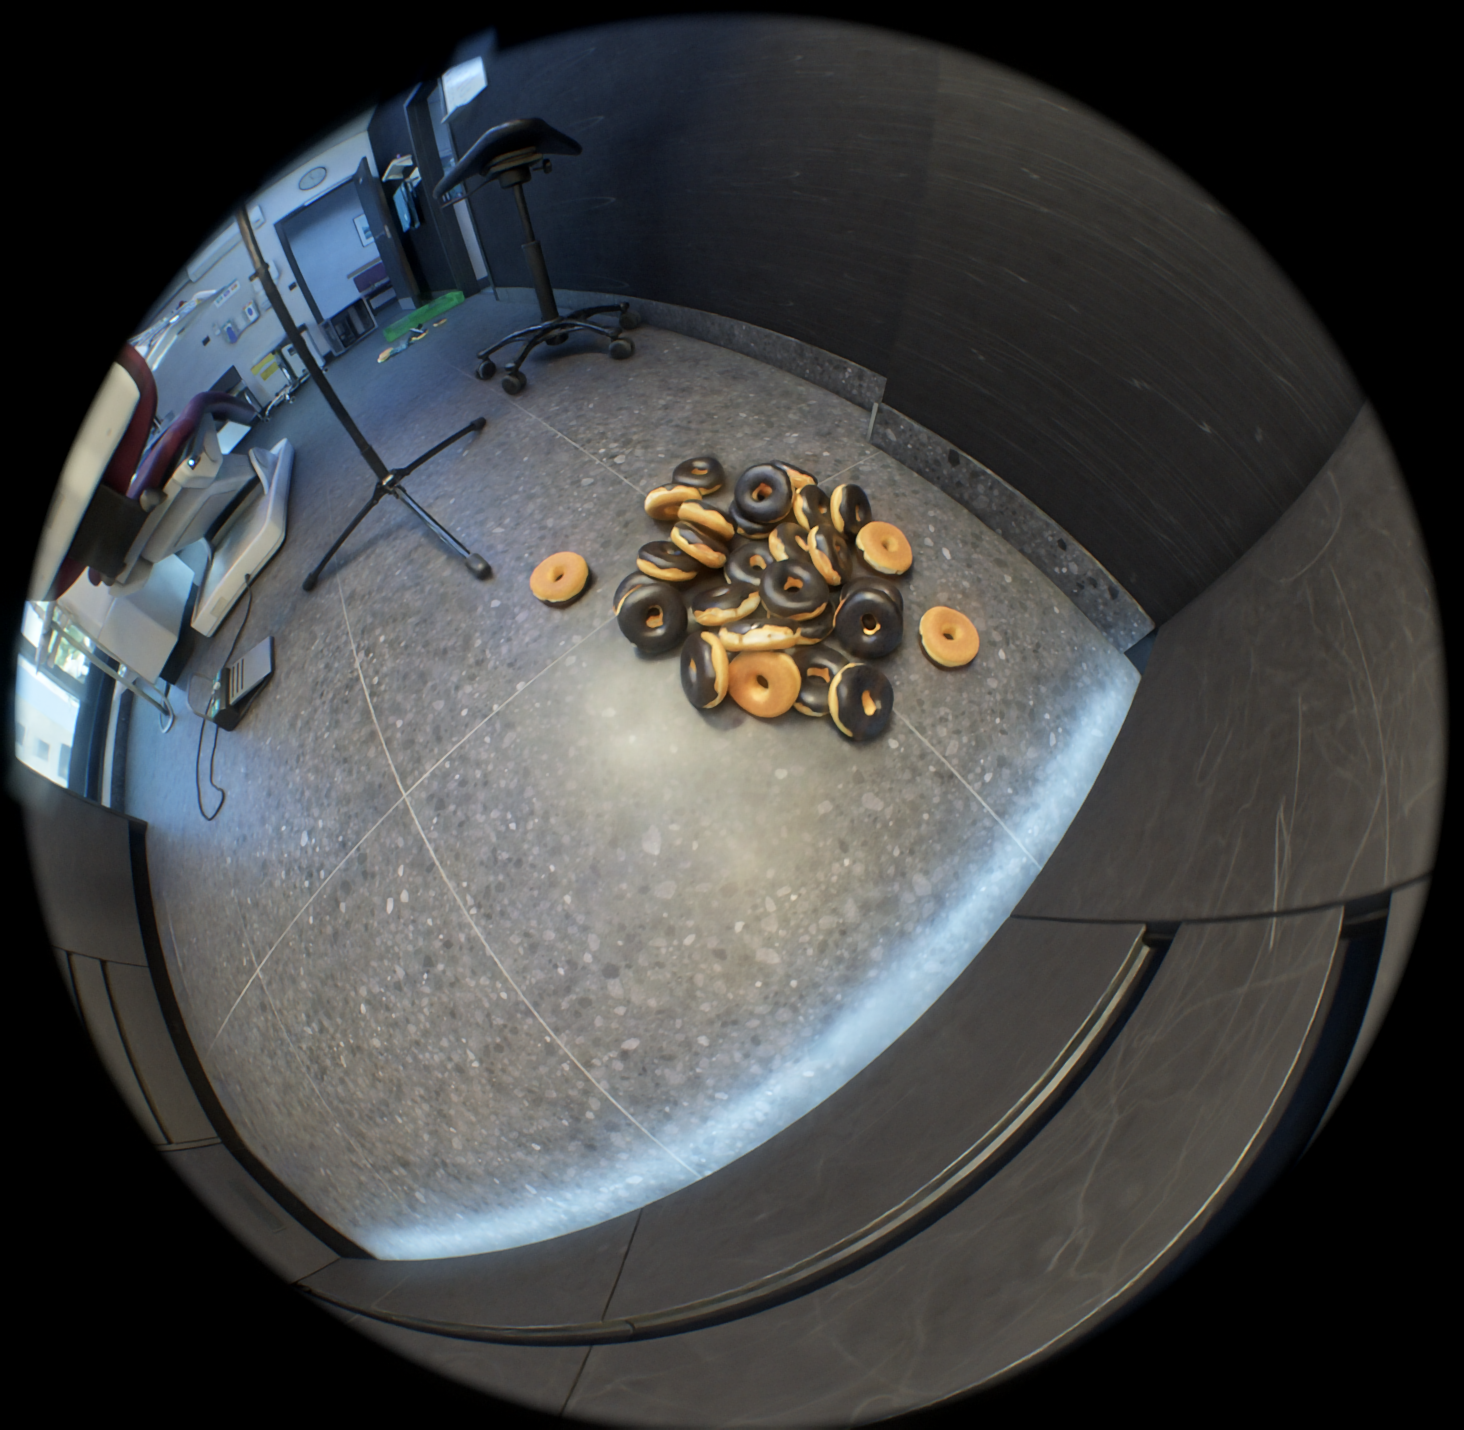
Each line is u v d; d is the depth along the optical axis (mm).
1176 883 176
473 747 541
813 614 537
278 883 460
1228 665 239
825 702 516
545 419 812
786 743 535
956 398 528
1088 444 402
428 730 551
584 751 536
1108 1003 178
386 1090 356
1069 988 203
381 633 617
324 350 1819
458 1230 255
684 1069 403
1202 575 356
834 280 558
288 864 473
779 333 772
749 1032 419
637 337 975
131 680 423
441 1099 365
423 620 620
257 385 1435
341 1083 344
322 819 503
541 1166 339
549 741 542
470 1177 314
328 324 1529
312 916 447
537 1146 352
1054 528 548
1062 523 536
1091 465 422
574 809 512
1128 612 513
